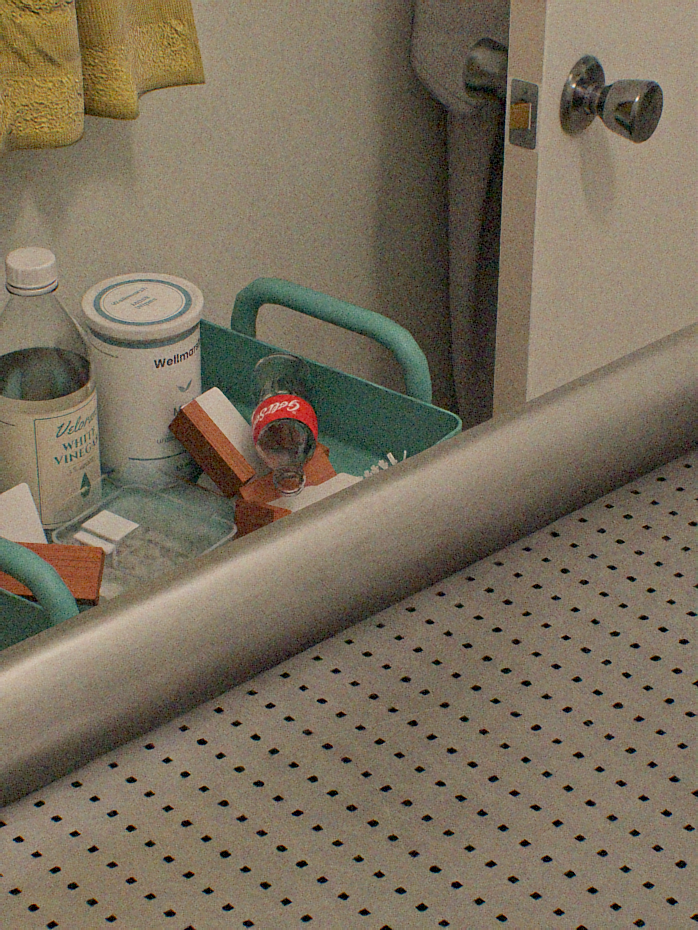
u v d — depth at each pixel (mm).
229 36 2059
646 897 1376
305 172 2217
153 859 1400
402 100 2310
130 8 1815
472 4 2188
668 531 1689
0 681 1419
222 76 2069
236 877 1388
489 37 2196
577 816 1434
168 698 1512
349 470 2001
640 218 2188
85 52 1789
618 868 1396
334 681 1543
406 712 1516
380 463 1947
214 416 1954
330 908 1366
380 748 1486
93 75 1798
